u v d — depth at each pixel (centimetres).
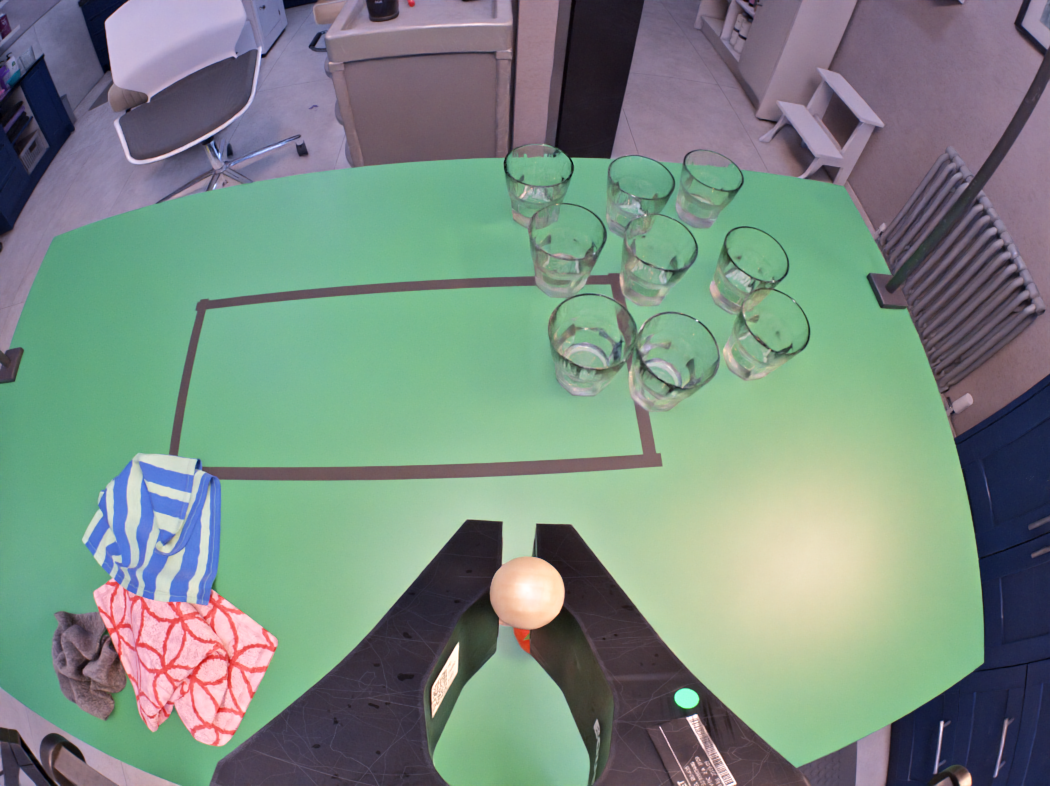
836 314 61.0
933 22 96.6
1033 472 63.6
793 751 37.7
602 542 47.3
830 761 94.4
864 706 39.3
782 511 49.1
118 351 53.1
